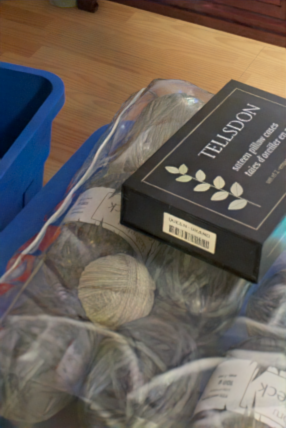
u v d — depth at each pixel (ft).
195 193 3.414
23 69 5.241
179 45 9.054
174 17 9.067
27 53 9.022
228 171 3.518
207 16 8.890
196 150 3.609
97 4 9.518
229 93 3.914
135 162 4.062
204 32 9.209
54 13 9.537
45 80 5.186
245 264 3.305
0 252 4.119
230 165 3.546
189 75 8.687
